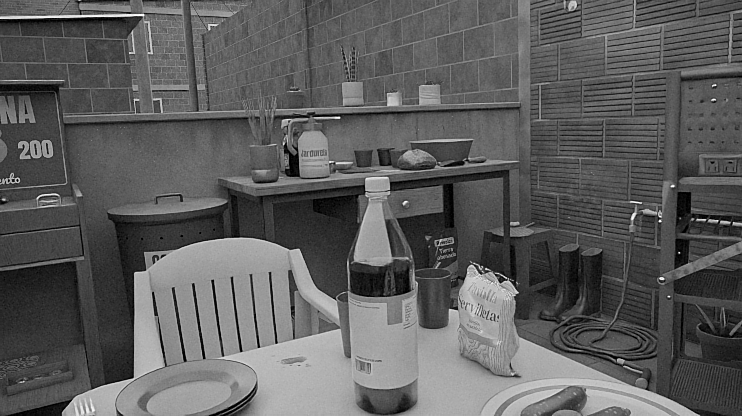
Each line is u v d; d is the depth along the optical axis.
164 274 1.433
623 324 2.934
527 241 3.111
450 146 2.846
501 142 3.496
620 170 2.946
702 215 2.110
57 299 2.385
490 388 0.824
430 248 3.013
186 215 2.128
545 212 3.434
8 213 1.752
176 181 2.572
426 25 4.290
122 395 0.788
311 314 1.561
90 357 1.912
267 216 2.232
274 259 1.558
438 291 1.047
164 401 0.795
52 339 2.392
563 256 3.120
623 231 2.971
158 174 2.530
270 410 0.789
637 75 2.803
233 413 0.785
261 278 1.547
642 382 2.261
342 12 5.437
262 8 7.330
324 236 2.968
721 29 2.435
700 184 1.928
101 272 2.458
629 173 2.907
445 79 4.161
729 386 1.983
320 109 2.856
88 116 2.349
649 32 2.721
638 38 2.775
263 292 1.546
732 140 1.687
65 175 2.310
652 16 2.699
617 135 2.942
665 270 1.833
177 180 2.574
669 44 2.642
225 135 2.657
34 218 1.787
